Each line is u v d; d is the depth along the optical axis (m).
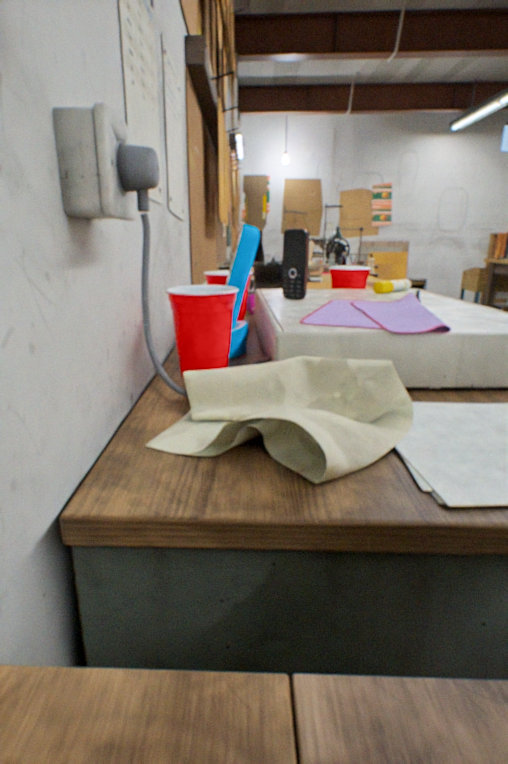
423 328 0.529
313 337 0.524
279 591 0.329
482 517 0.299
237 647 0.347
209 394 0.472
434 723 0.191
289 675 0.354
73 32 0.375
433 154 6.635
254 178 6.806
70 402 0.374
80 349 0.396
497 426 0.434
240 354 0.718
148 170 0.366
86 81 0.406
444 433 0.419
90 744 0.184
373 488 0.335
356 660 0.347
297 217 6.964
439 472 0.348
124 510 0.309
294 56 4.058
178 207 0.926
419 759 0.178
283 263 0.823
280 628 0.340
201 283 1.375
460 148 6.597
